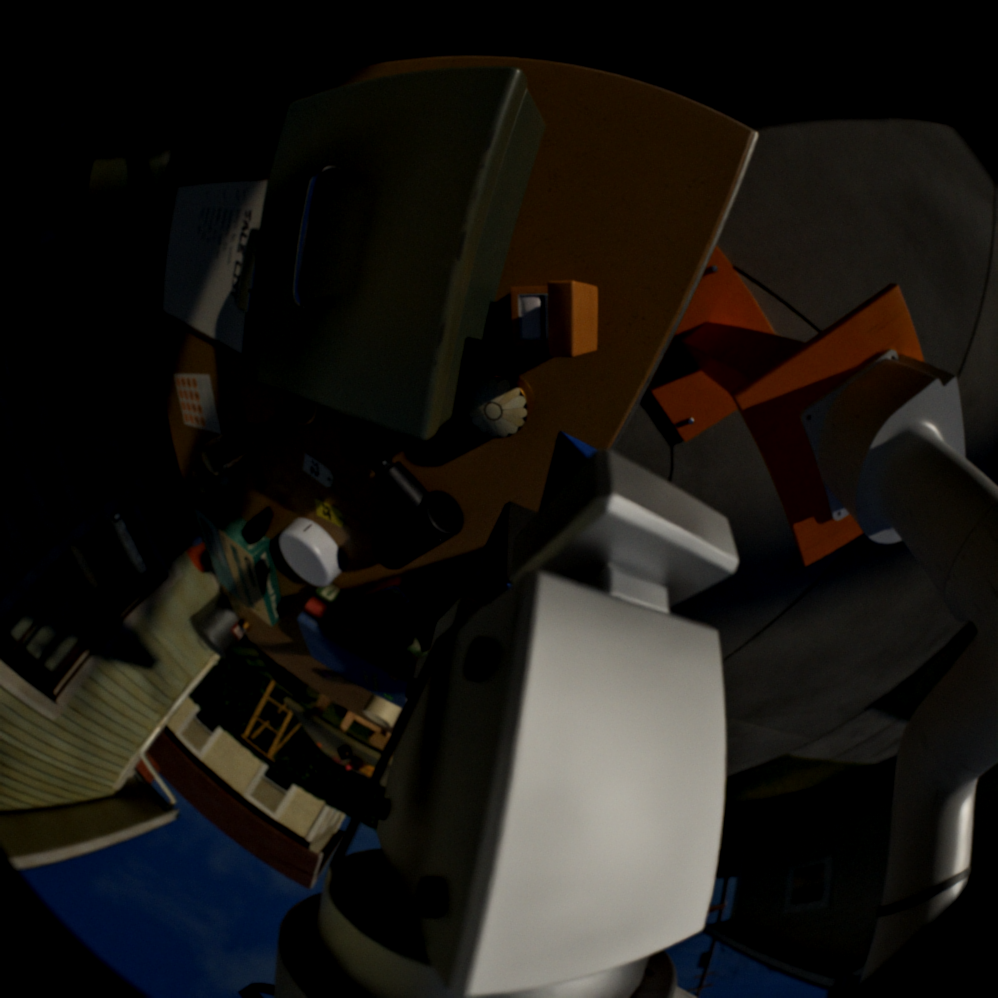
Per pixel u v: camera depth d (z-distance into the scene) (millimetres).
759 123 297
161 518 1700
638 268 187
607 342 224
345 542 450
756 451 845
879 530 159
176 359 377
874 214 278
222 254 252
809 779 1890
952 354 321
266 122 146
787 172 363
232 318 300
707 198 138
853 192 279
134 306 897
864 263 395
